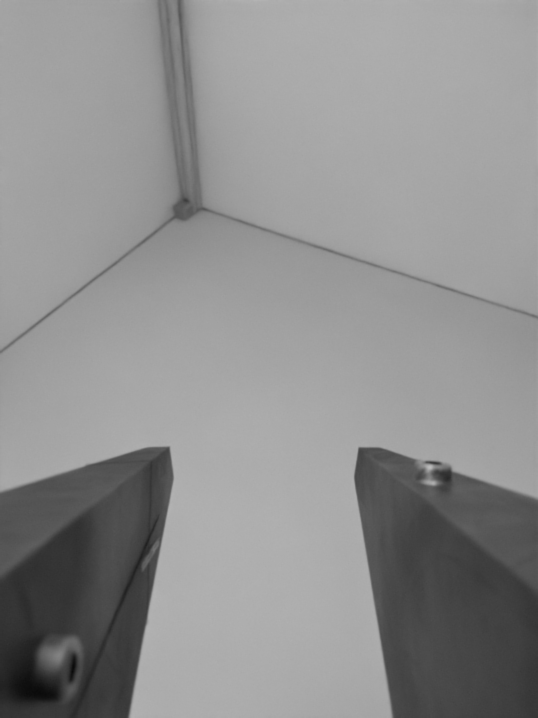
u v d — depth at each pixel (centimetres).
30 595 5.3
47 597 5.7
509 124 52.1
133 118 61.6
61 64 50.8
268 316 62.0
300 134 62.9
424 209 61.6
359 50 54.2
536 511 7.1
